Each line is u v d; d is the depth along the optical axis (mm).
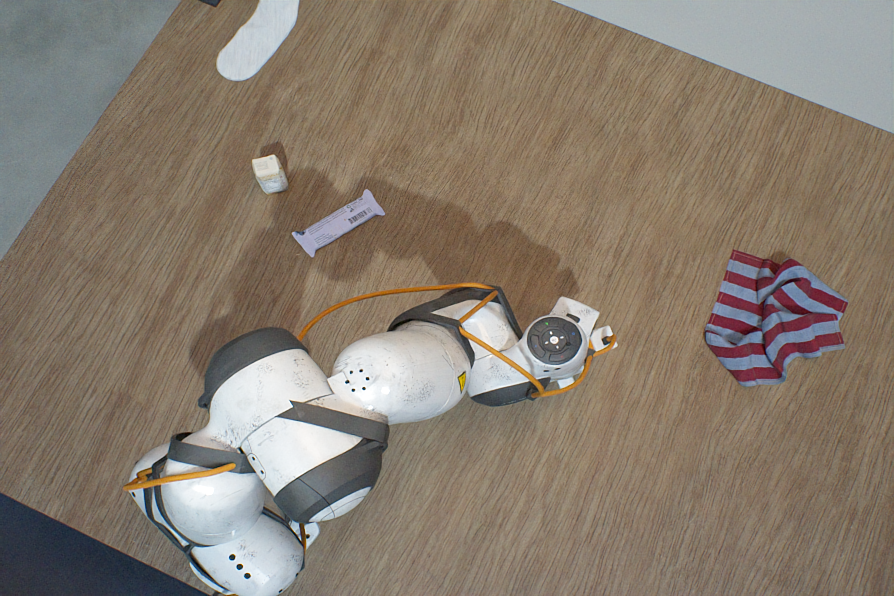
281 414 837
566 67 1659
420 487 1459
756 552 1432
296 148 1616
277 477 832
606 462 1470
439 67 1659
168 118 1632
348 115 1634
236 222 1579
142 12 2637
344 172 1604
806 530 1441
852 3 1348
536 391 1165
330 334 1526
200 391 1501
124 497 1455
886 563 1428
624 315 1535
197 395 1499
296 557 1093
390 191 1595
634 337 1525
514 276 1553
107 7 2641
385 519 1446
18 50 2604
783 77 1607
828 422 1487
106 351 1519
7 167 2508
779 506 1451
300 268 1557
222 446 872
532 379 1044
